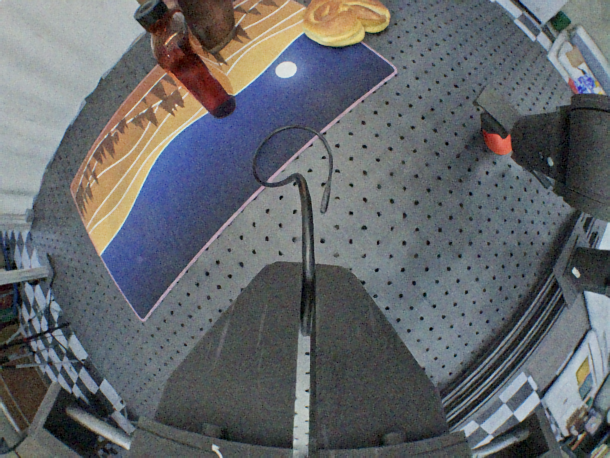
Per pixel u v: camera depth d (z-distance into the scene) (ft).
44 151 1.084
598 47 2.661
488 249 1.054
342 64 1.088
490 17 1.041
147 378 1.139
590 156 0.237
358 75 1.084
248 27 1.113
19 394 2.770
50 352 4.400
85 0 0.571
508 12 3.743
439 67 1.067
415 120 1.074
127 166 1.141
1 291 3.448
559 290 0.958
